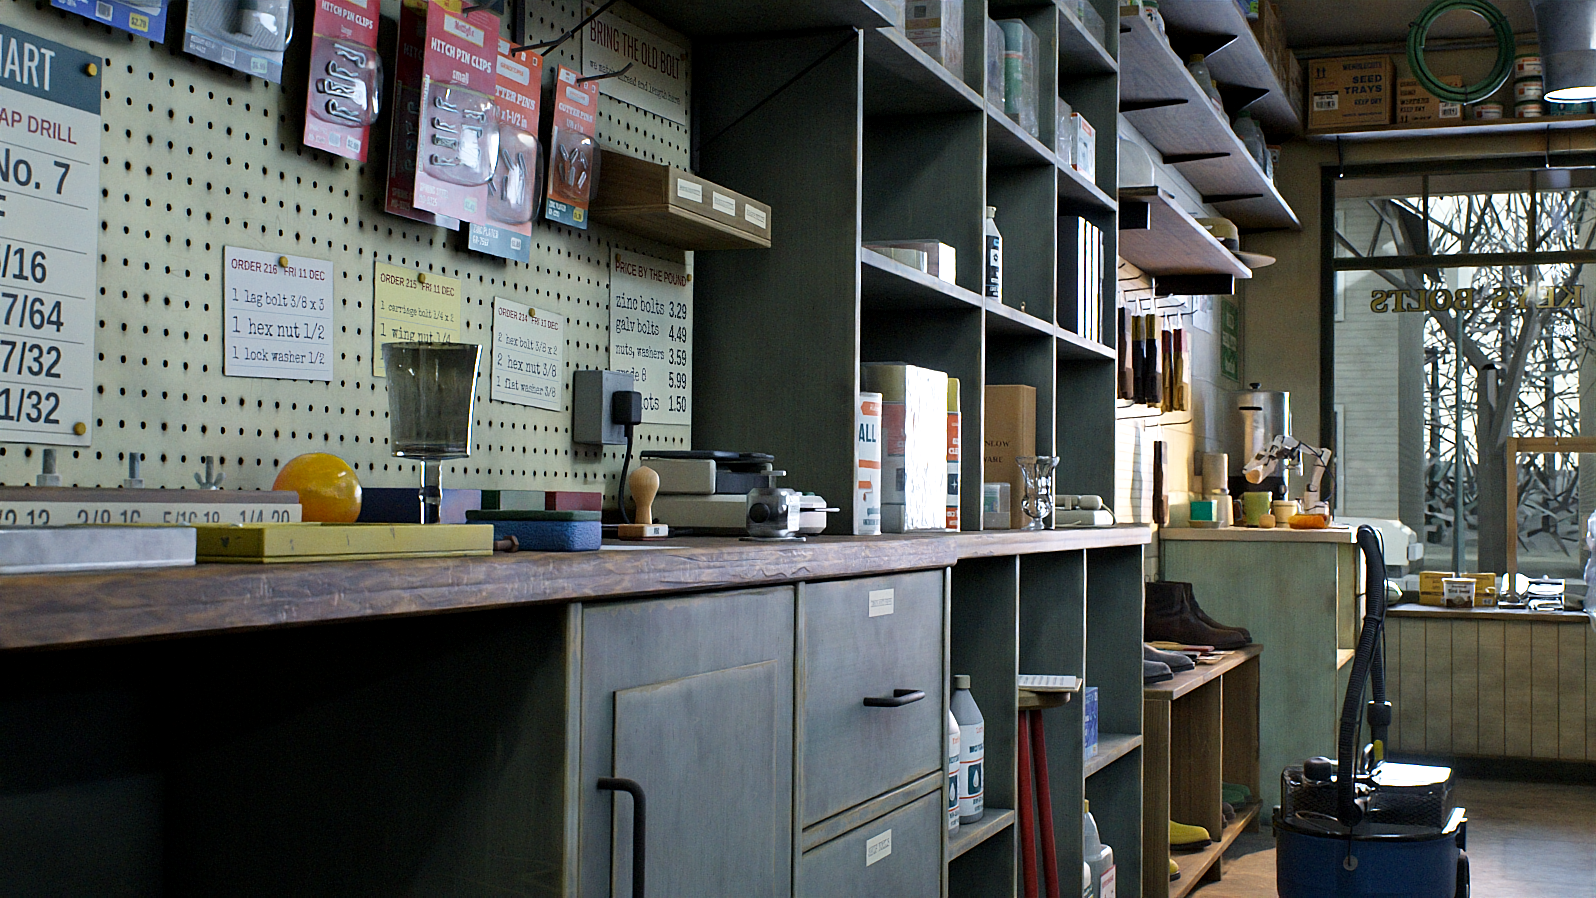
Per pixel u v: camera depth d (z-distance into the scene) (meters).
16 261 1.420
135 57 1.546
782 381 2.577
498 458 2.096
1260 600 5.995
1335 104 7.543
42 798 1.460
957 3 3.089
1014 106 3.489
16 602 0.918
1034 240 3.655
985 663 3.125
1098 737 4.091
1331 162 7.799
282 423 1.730
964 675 3.003
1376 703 4.704
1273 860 5.364
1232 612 6.022
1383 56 7.478
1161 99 5.330
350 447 1.830
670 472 2.322
